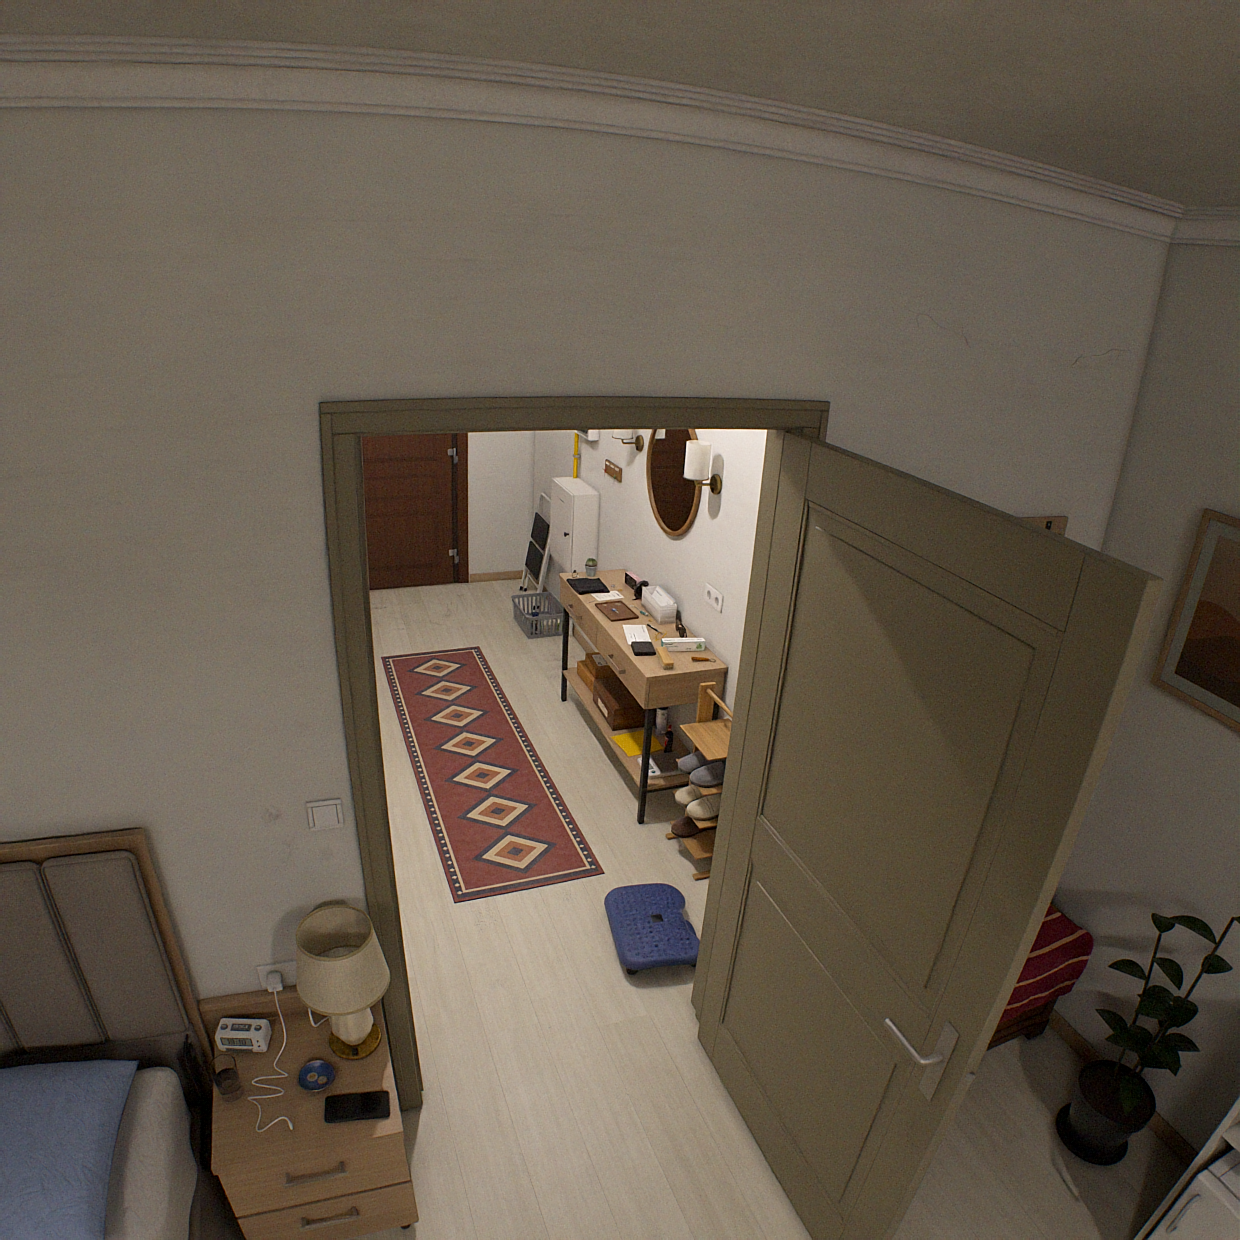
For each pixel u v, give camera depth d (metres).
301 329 1.437
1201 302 2.019
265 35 1.101
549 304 1.583
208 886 1.824
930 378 1.971
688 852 3.667
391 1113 1.796
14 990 1.630
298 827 1.849
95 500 1.417
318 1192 1.763
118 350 1.332
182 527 1.498
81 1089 1.531
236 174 1.288
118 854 1.621
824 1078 1.935
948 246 1.838
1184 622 2.188
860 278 1.794
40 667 1.493
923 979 1.555
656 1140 2.328
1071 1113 2.293
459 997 2.811
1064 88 1.113
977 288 1.914
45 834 1.627
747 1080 2.352
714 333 1.729
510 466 6.352
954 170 1.732
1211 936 1.963
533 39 1.145
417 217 1.429
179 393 1.402
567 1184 2.175
